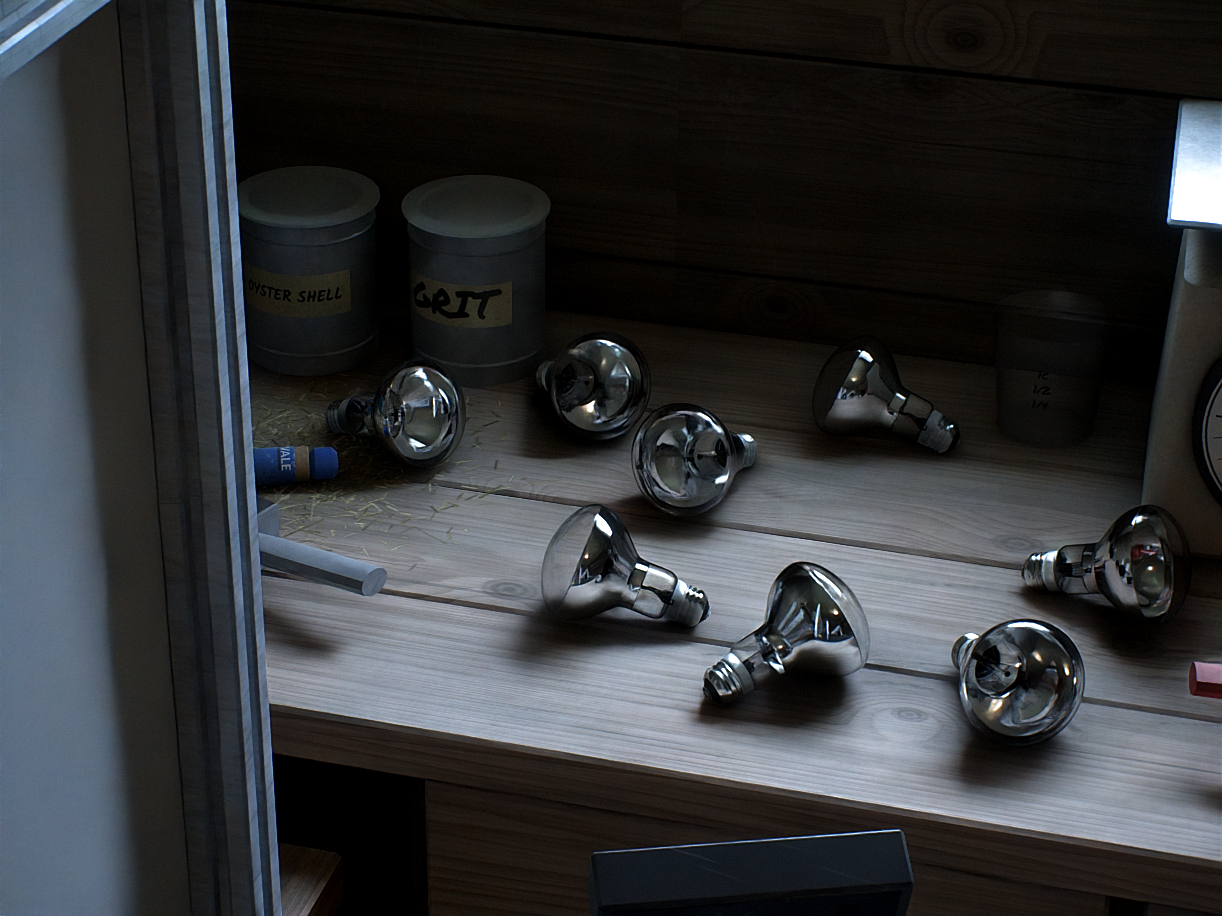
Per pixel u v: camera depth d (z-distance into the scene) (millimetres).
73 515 1009
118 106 997
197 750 1135
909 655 1775
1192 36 1978
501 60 2131
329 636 1787
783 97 2083
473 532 1907
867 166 2091
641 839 1705
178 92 992
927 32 2030
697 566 1870
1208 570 1870
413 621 1804
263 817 1168
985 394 2095
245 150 2229
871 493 1959
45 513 986
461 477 1973
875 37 2042
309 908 1671
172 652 1115
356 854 2550
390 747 1706
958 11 2016
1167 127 2013
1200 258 1808
